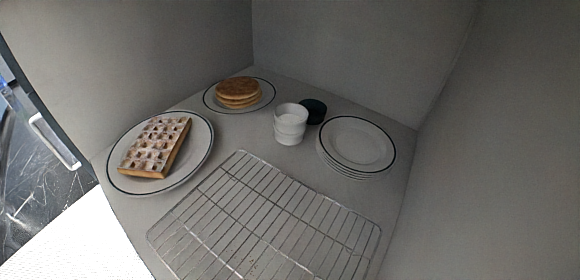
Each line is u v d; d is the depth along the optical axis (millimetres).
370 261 234
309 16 479
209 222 270
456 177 168
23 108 1558
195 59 502
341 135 404
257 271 242
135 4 306
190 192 304
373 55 441
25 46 179
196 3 416
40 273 522
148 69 404
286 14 514
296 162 383
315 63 558
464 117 204
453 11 276
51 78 237
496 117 128
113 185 296
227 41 561
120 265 646
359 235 262
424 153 330
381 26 388
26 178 876
